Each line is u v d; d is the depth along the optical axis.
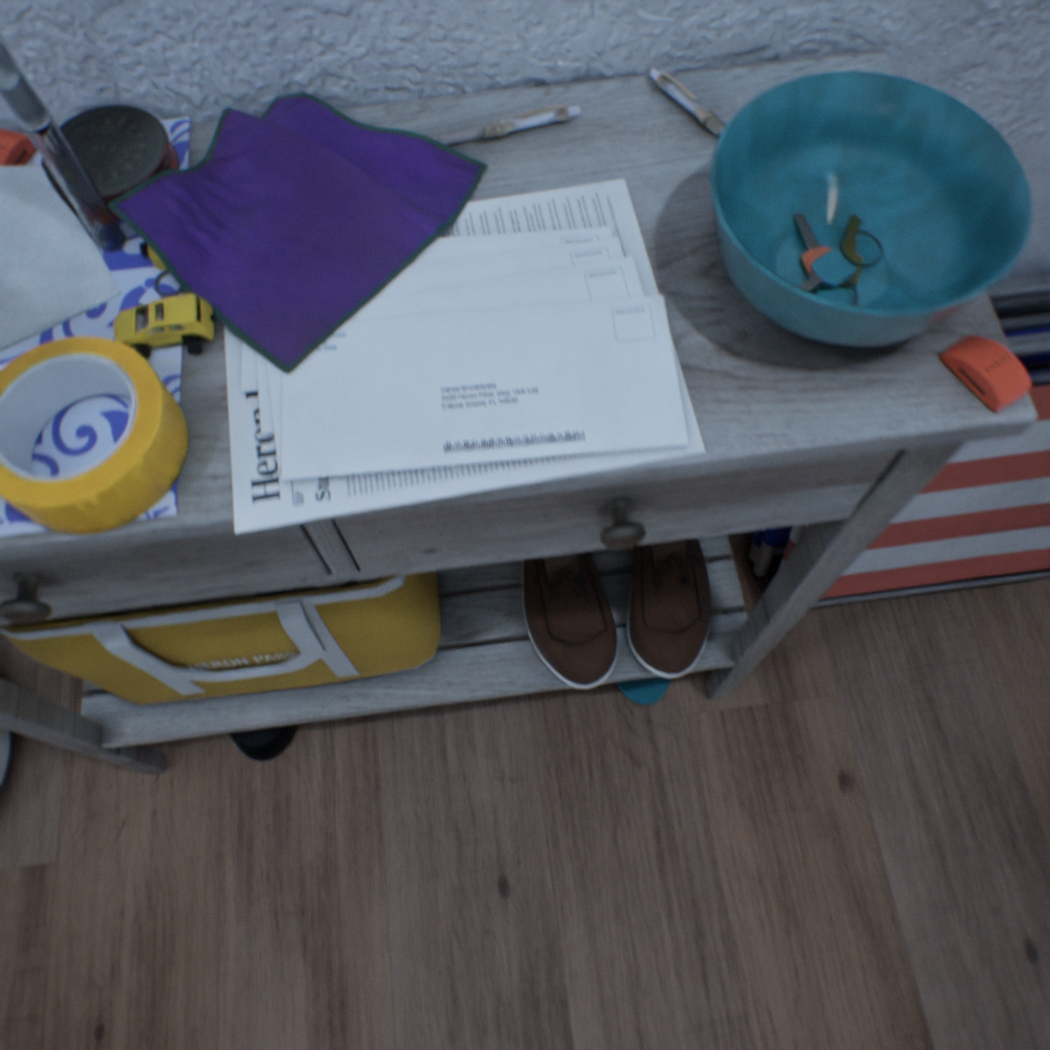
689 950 1.129
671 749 1.229
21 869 1.181
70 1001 1.118
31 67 0.580
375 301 0.540
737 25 0.618
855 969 1.117
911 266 0.535
